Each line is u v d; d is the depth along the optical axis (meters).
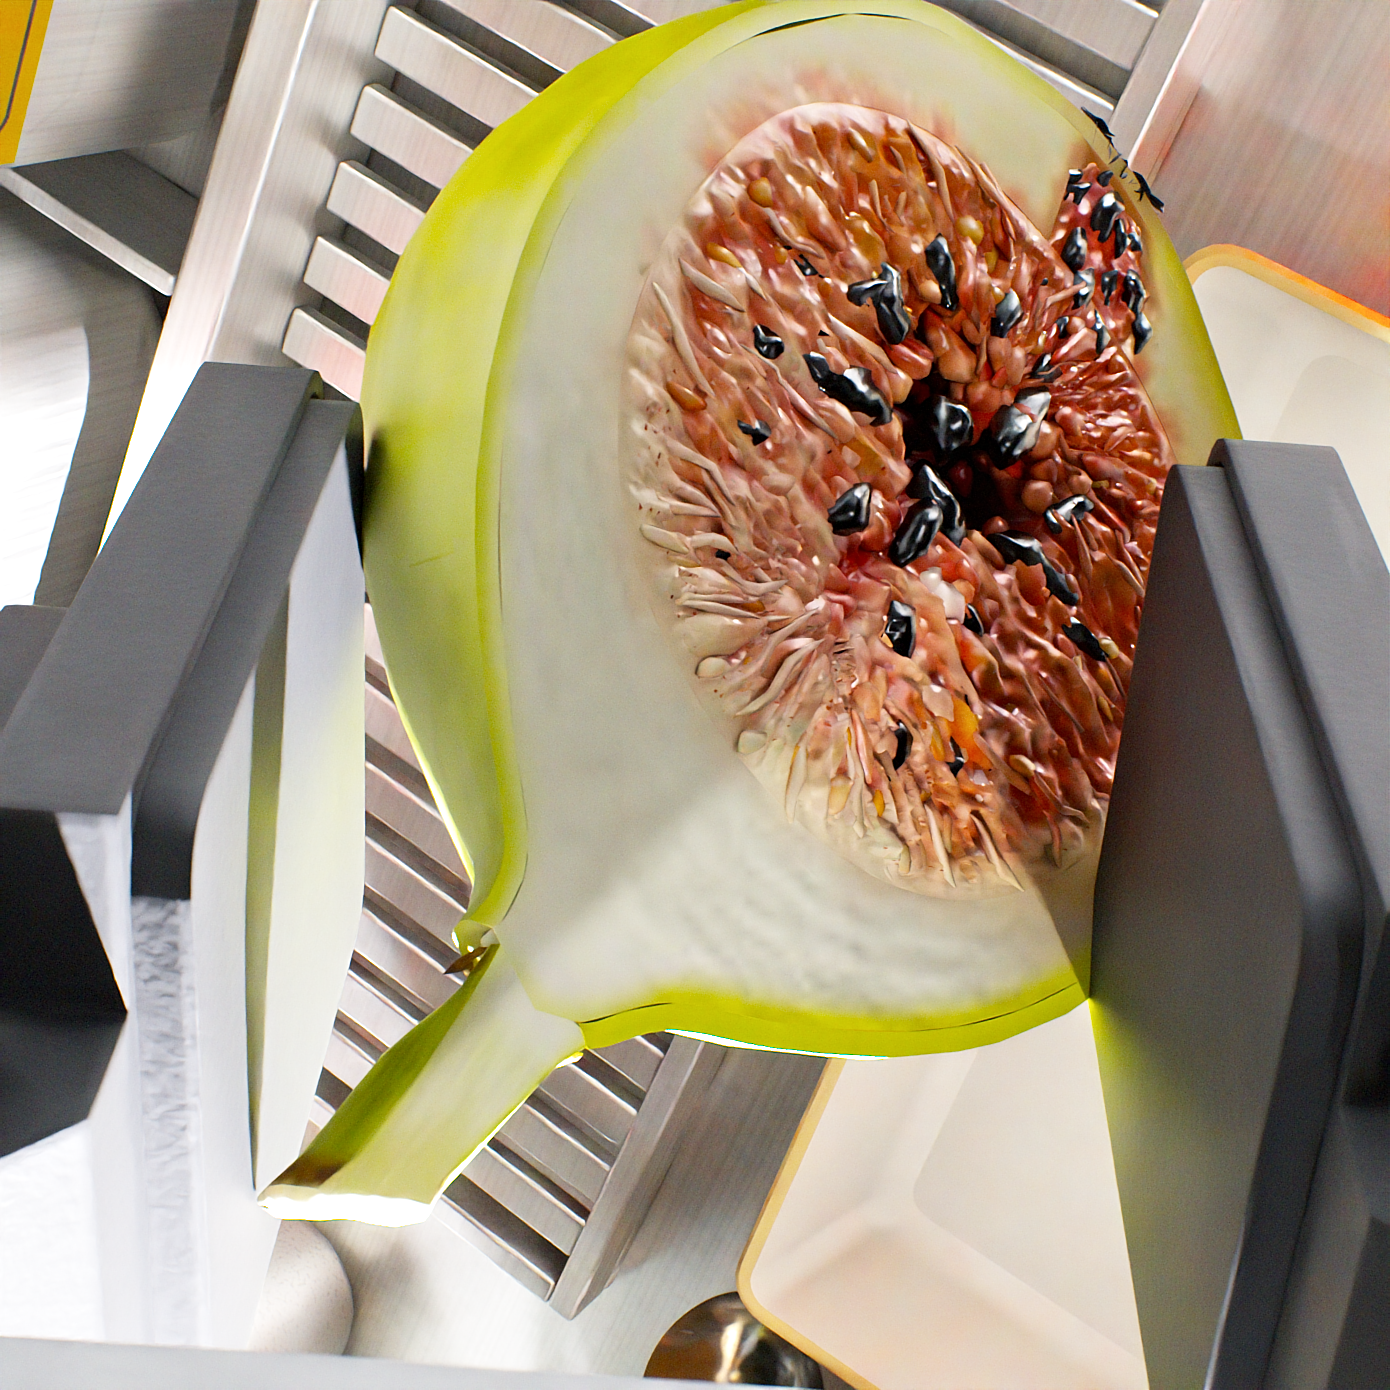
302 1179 0.100
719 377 0.116
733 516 0.115
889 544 0.122
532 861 0.107
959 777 0.123
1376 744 0.091
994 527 0.129
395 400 0.114
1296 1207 0.089
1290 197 0.367
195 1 0.417
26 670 0.104
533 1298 0.506
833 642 0.118
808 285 0.120
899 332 0.123
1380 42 0.355
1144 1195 0.108
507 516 0.108
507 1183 0.481
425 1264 0.519
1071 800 0.128
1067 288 0.131
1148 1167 0.108
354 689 0.120
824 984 0.116
